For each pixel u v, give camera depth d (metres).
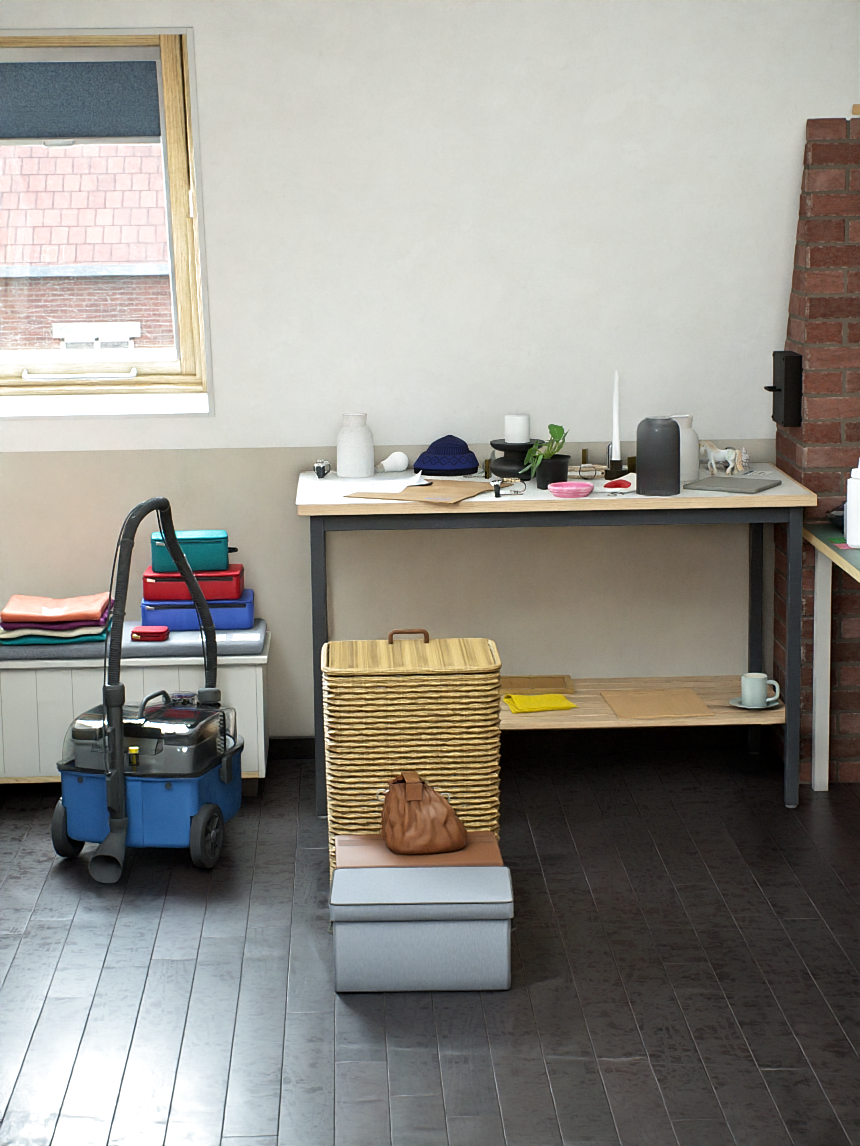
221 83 6.371
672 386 6.967
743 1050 4.793
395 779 5.502
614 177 6.576
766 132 6.517
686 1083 4.627
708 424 7.047
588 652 7.172
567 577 7.130
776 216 6.665
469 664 5.675
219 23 6.275
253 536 7.072
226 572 6.805
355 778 5.693
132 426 6.970
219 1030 4.942
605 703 6.759
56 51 6.451
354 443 6.830
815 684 6.695
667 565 7.136
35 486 7.022
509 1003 5.077
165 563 6.801
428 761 5.688
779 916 5.635
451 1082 4.648
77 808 6.091
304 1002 5.100
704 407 7.012
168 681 6.679
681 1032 4.897
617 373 6.692
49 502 7.032
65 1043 4.881
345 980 5.146
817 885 5.871
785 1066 4.706
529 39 6.336
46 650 6.632
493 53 6.354
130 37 6.439
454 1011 5.035
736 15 6.321
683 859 6.103
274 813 6.586
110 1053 4.823
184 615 6.796
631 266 6.736
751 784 6.824
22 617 6.604
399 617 7.131
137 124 6.600
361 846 5.539
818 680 6.688
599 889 5.862
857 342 6.610
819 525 6.643
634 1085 4.619
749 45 6.371
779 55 6.391
